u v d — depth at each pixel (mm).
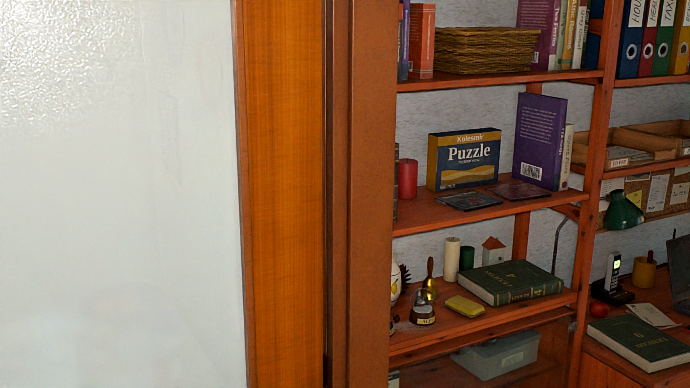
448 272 2051
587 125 2276
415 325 1785
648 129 2343
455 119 1989
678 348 1958
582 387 2090
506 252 2245
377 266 1214
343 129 1118
